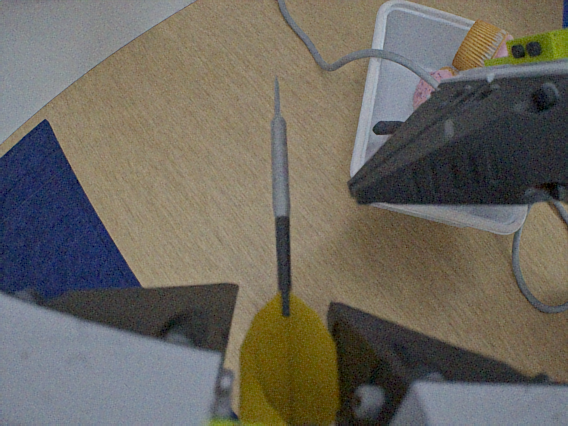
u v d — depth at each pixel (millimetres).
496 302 326
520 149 90
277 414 91
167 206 359
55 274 342
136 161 372
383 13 317
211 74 394
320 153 367
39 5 285
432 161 105
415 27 341
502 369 65
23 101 365
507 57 156
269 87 387
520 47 117
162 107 386
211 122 379
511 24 407
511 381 58
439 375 58
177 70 397
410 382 54
